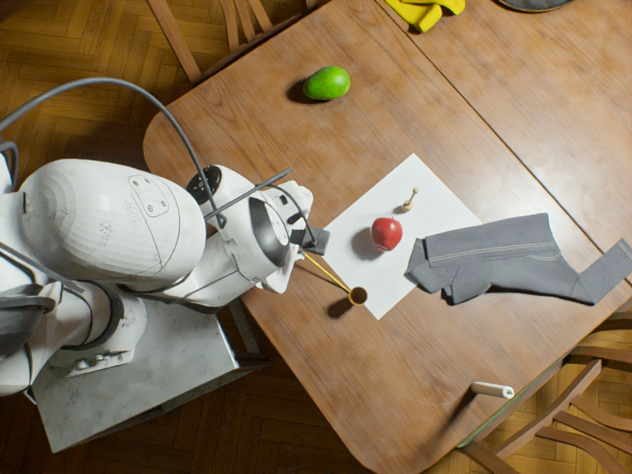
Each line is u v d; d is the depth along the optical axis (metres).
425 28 1.091
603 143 1.052
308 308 0.970
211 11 1.996
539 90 1.081
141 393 0.961
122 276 0.429
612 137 1.056
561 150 1.048
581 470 1.595
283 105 1.072
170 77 1.926
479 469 1.597
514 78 1.088
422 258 0.991
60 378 0.959
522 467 1.598
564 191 1.027
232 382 1.660
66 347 0.816
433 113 1.068
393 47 1.106
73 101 1.904
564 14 1.127
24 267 0.368
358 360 0.947
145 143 1.051
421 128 1.060
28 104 0.397
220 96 1.077
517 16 1.125
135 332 0.962
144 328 0.987
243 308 1.720
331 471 1.596
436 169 1.038
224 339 0.986
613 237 1.004
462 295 0.956
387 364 0.945
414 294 0.977
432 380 0.939
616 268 0.986
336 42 1.108
